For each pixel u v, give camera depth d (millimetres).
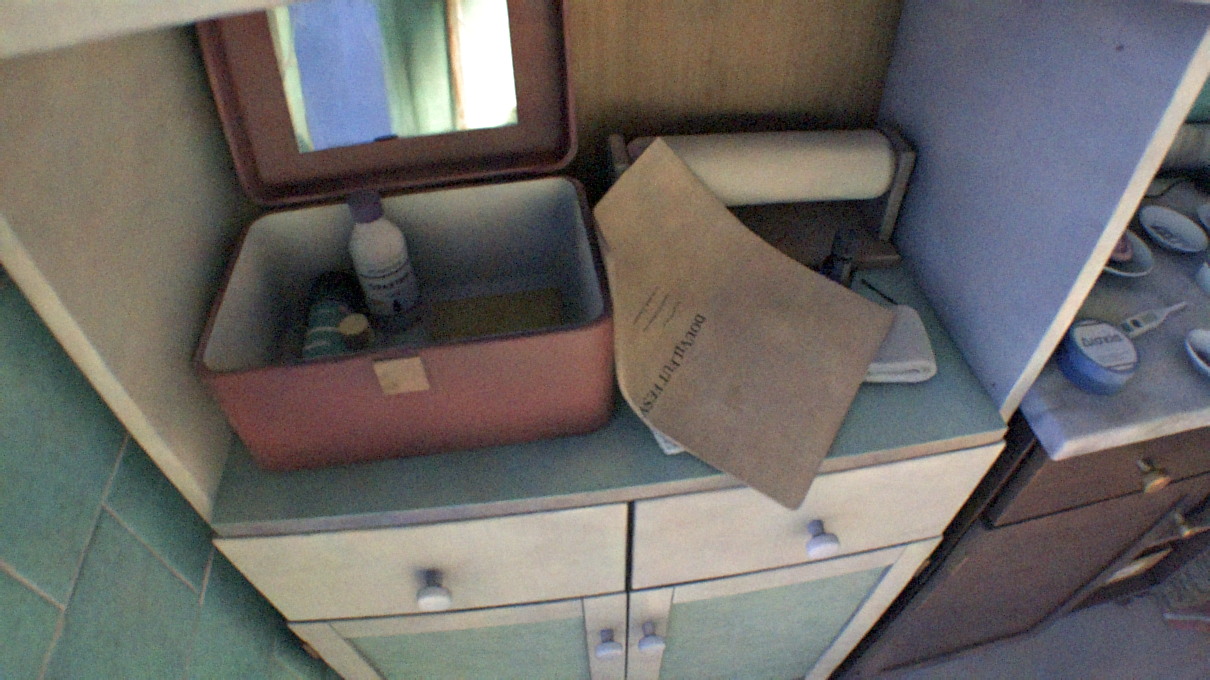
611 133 675
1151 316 572
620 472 507
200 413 476
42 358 348
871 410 547
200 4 219
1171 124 345
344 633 634
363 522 486
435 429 491
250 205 604
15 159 291
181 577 474
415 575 556
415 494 491
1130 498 651
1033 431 540
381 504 484
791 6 600
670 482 502
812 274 604
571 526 527
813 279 600
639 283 573
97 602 367
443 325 581
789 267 606
